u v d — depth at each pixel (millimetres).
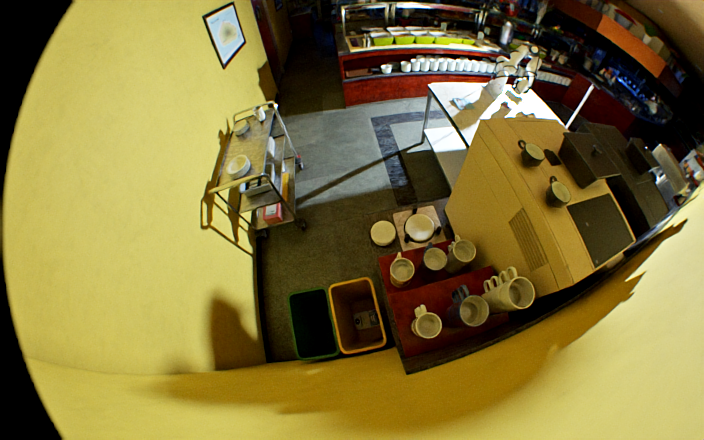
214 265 1181
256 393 379
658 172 890
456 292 601
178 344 657
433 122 2834
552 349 242
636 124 2679
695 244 161
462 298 554
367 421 203
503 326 587
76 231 204
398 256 822
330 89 3203
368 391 345
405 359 574
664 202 553
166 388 280
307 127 2750
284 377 631
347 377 522
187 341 729
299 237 2049
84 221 248
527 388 167
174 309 715
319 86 3263
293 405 291
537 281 521
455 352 466
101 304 280
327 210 2186
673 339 69
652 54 1211
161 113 696
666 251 285
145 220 623
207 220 1187
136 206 565
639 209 519
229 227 1469
